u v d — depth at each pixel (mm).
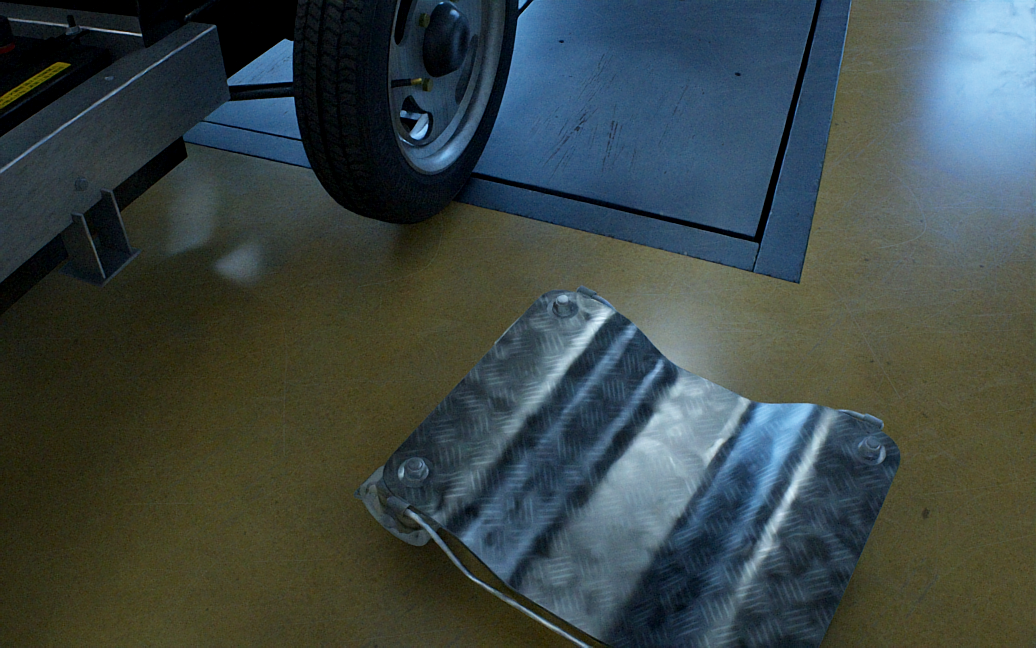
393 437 895
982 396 913
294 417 915
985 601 739
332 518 826
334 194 977
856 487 696
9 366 974
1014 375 933
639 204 1162
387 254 1101
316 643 733
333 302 1040
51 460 875
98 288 1069
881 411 903
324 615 753
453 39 998
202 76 857
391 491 705
